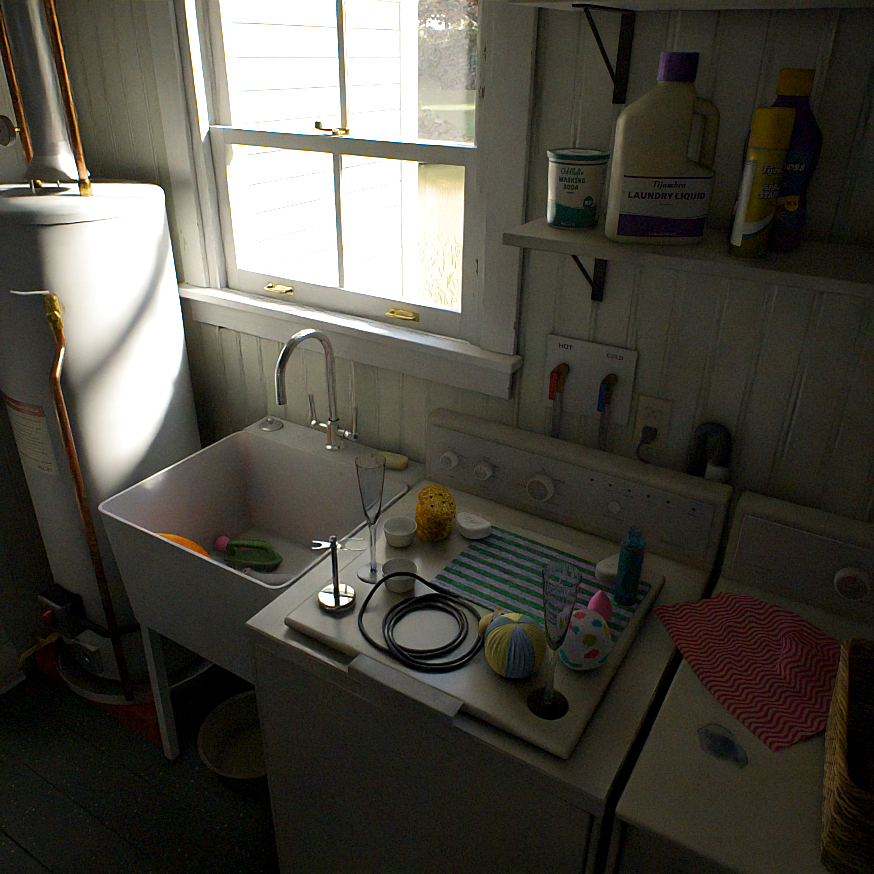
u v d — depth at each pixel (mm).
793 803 1045
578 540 1600
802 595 1422
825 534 1362
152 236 1837
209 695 2362
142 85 1977
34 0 1648
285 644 1315
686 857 1017
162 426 1999
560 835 1120
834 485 1431
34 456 1944
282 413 2185
